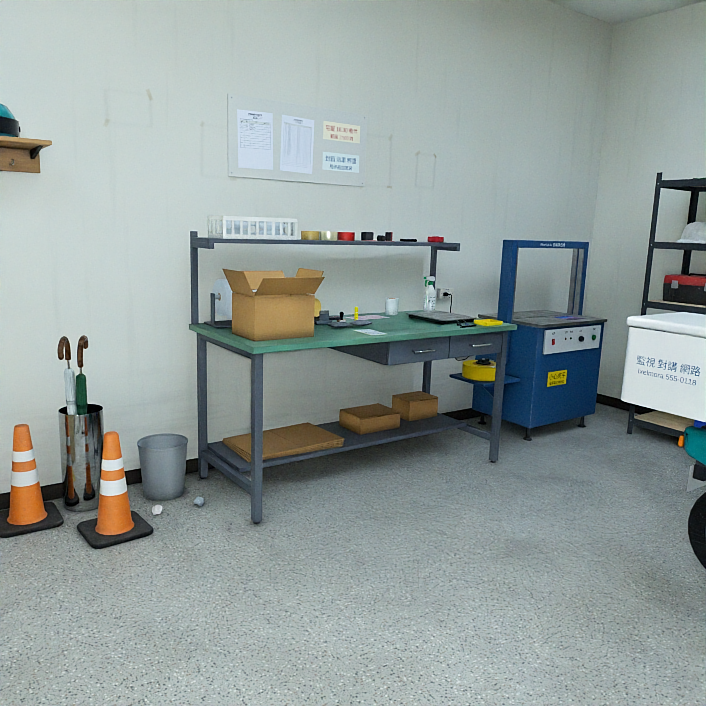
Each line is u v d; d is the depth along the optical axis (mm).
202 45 3267
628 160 5052
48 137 2942
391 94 3975
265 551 2785
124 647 2124
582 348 4486
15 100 2842
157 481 3225
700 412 2396
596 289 5378
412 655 2134
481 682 2015
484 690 1980
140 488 3398
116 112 3089
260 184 3580
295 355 3902
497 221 4693
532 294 5053
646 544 2960
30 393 3085
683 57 4641
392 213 4136
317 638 2206
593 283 5396
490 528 3072
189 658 2082
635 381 2600
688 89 4632
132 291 3279
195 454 3636
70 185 3029
